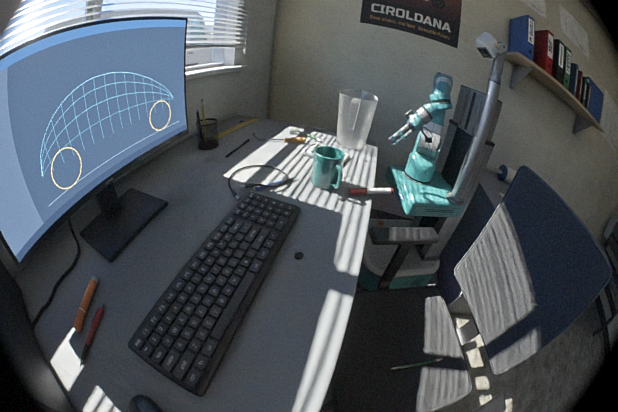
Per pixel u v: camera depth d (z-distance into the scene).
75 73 0.189
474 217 1.008
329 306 0.339
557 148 0.857
